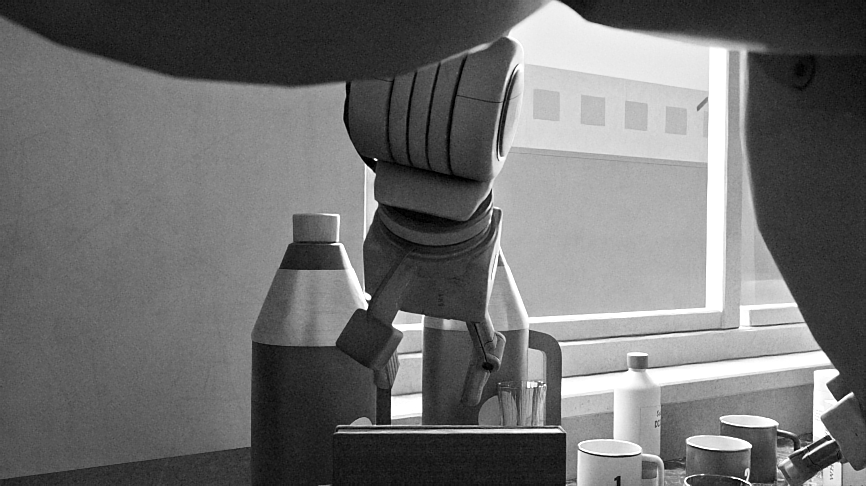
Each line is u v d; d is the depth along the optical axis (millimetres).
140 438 980
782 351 1794
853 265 140
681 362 1624
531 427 730
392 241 469
